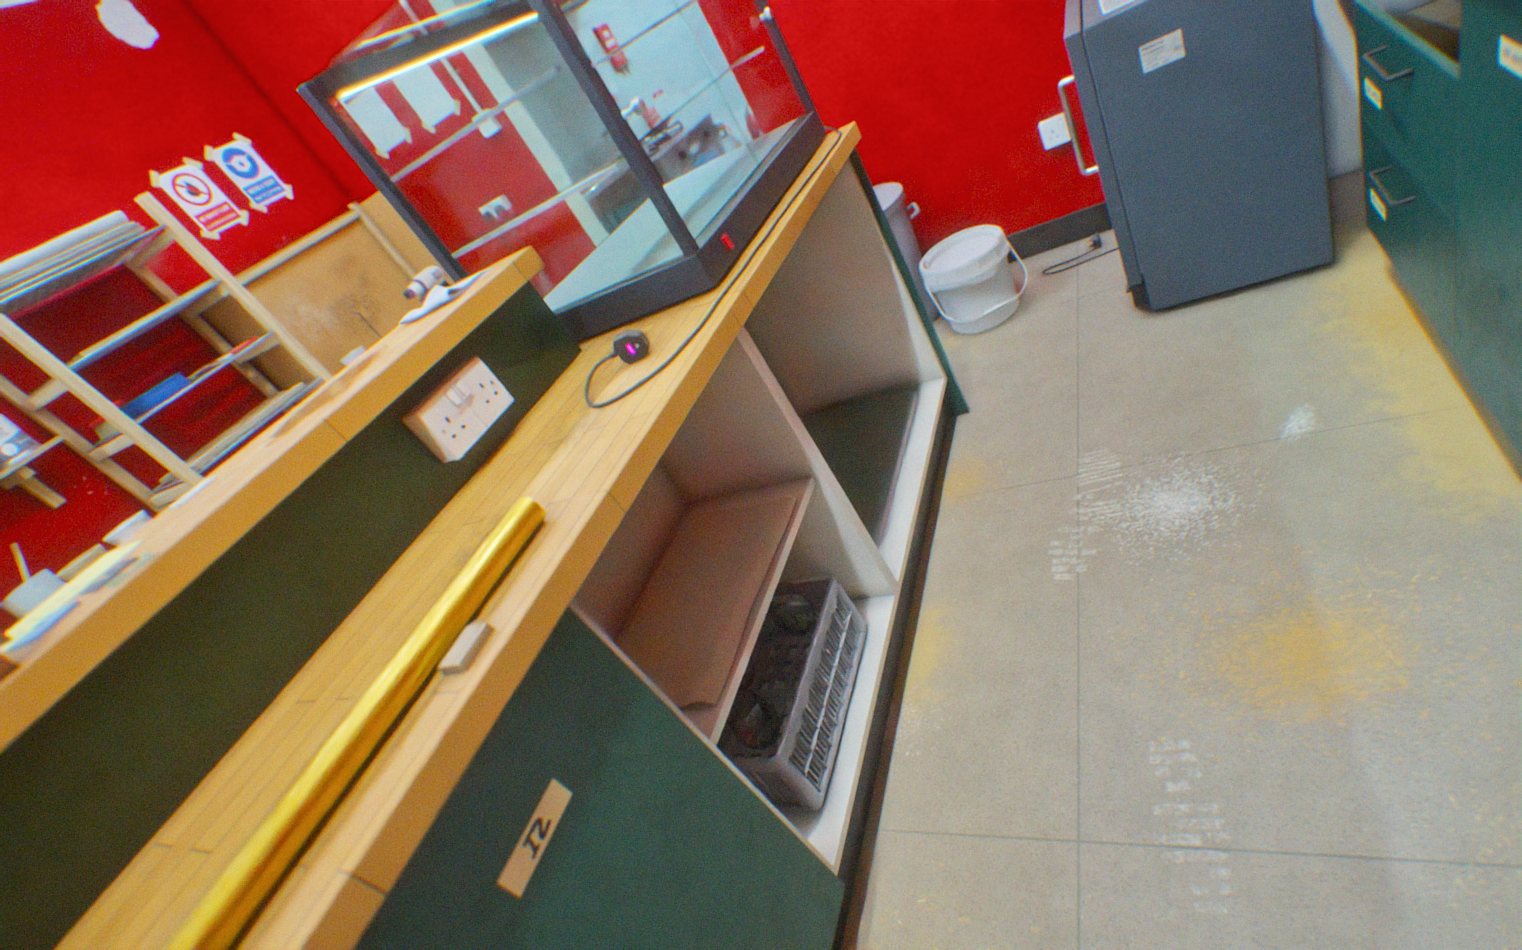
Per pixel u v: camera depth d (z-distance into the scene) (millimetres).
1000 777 1321
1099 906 1097
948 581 1746
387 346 1100
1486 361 1214
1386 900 951
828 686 1343
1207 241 1970
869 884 1286
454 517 999
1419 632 1174
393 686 659
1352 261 1929
